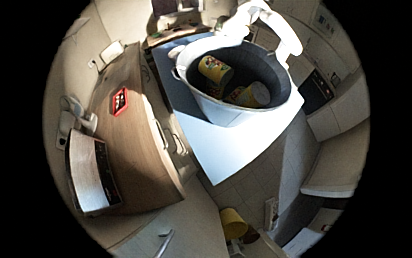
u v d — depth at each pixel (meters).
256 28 1.173
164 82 0.479
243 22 0.266
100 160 0.167
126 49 0.643
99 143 0.196
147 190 0.197
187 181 0.414
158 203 0.183
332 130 0.607
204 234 0.210
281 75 0.209
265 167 0.996
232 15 0.258
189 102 0.422
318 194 0.350
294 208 0.614
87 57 0.262
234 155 0.331
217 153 0.336
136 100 0.321
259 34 1.256
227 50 0.302
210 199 0.748
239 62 0.333
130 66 0.442
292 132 1.161
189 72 0.266
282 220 0.565
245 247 0.342
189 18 1.275
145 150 0.247
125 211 0.144
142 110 0.302
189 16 1.228
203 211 0.413
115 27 0.564
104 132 0.265
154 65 1.827
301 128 1.179
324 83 0.608
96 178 0.112
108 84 0.374
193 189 0.562
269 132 0.362
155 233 0.086
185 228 0.179
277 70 0.223
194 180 0.739
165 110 0.988
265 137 0.354
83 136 0.123
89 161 0.115
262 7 0.167
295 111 0.403
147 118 0.289
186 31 1.031
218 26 0.342
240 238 0.545
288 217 0.559
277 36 0.946
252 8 0.192
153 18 0.965
